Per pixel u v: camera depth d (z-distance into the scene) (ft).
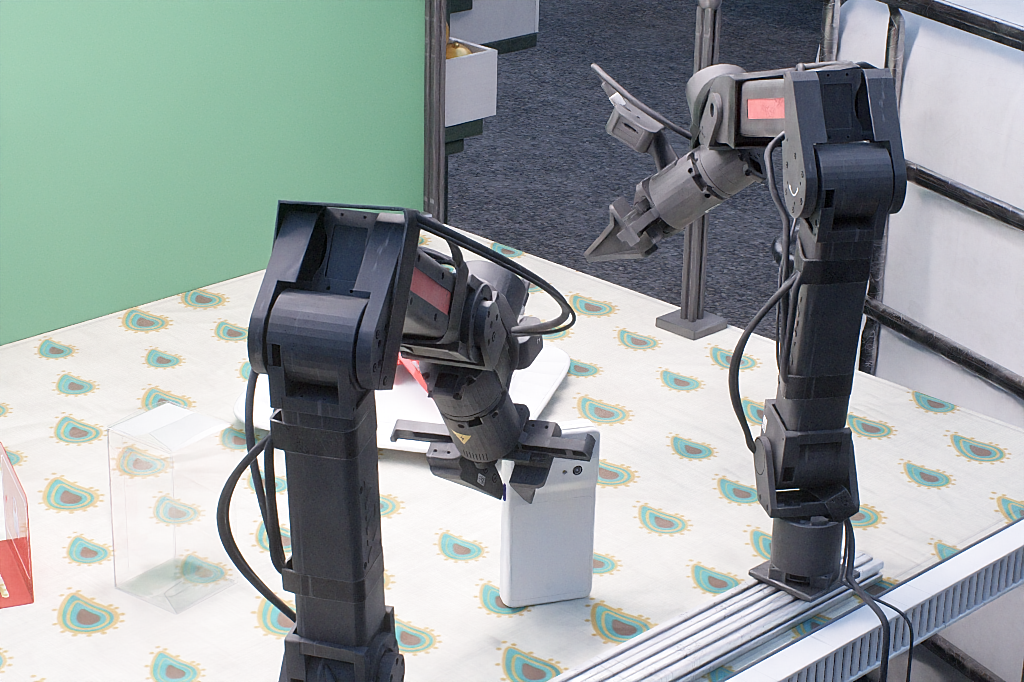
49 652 6.004
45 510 6.803
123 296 8.371
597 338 8.229
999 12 9.513
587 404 7.654
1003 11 9.517
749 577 6.495
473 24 11.890
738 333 8.307
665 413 7.597
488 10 11.939
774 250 10.573
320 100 8.801
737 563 6.576
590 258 7.073
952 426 7.547
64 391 7.660
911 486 7.097
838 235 5.816
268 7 8.479
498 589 6.393
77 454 7.185
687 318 8.327
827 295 5.926
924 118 9.522
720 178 6.754
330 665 5.030
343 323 4.605
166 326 8.246
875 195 5.770
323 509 4.821
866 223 5.857
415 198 9.337
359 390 4.671
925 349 9.771
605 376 7.890
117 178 8.196
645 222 6.814
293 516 4.856
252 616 6.214
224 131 8.496
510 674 5.949
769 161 5.967
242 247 8.726
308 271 4.814
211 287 8.639
